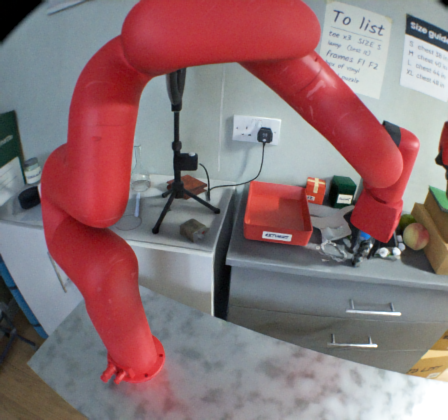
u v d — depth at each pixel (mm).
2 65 678
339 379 521
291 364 550
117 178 289
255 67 291
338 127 327
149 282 745
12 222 703
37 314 1024
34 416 849
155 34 169
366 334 805
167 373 511
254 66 289
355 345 778
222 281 967
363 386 505
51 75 746
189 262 679
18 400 880
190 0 161
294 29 201
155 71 214
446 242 633
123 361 452
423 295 677
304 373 533
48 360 476
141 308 429
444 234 649
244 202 859
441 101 670
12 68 699
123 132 267
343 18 581
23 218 719
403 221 782
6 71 702
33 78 745
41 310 988
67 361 487
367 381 514
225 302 1221
